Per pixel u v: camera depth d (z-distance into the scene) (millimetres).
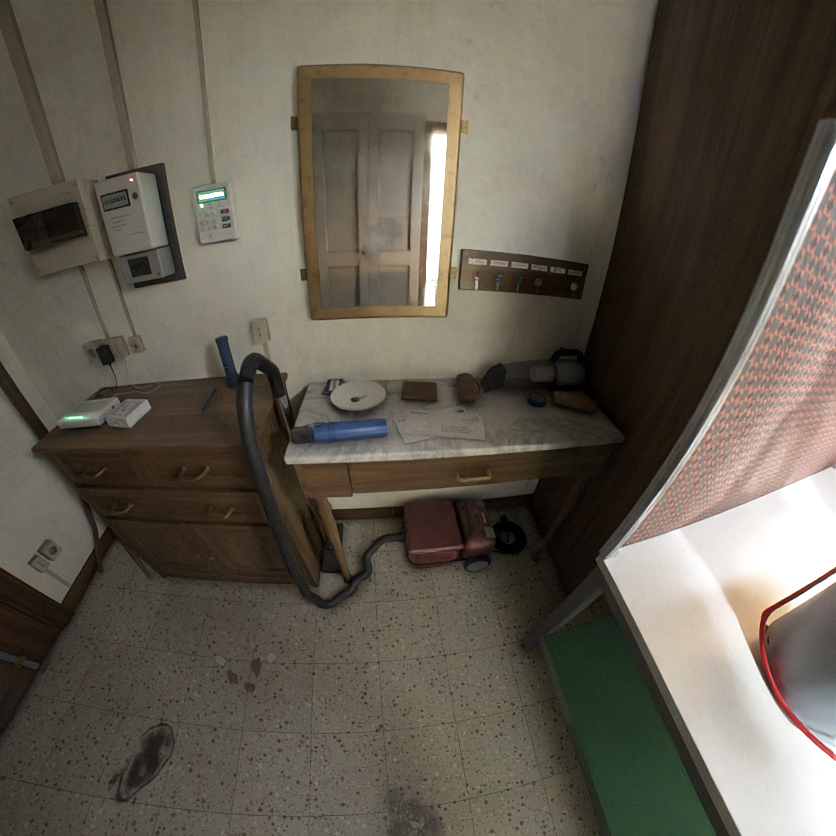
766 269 243
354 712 790
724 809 206
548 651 810
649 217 665
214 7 352
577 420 897
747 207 398
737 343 299
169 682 740
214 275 750
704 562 560
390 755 685
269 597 1104
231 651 892
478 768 657
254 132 551
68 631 757
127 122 443
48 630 693
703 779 248
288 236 733
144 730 593
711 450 448
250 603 1067
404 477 818
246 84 475
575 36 472
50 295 632
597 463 915
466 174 698
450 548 1179
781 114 282
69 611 797
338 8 405
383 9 419
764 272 246
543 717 781
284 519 879
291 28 416
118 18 311
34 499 756
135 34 341
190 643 876
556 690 732
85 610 846
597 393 1016
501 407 933
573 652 796
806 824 162
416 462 790
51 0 248
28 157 409
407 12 428
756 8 243
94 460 646
